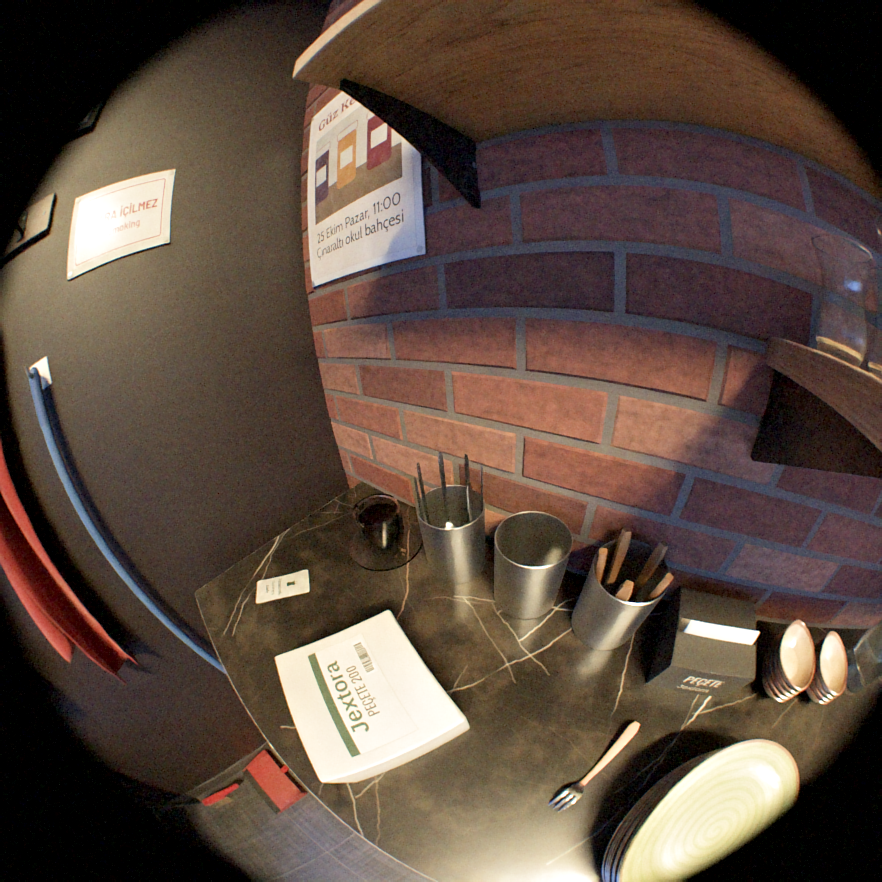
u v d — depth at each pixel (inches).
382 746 5.73
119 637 7.15
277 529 23.03
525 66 3.35
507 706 9.39
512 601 13.37
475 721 8.79
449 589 16.23
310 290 20.30
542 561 16.29
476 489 18.34
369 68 3.09
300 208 17.13
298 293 20.24
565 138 6.91
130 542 10.50
